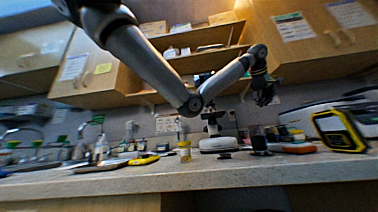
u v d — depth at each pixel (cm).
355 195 35.5
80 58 85.3
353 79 85.6
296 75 76.6
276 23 72.4
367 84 82.4
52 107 114.3
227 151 44.4
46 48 95.7
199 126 88.1
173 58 83.8
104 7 18.0
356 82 84.6
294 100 85.8
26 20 111.9
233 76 34.7
